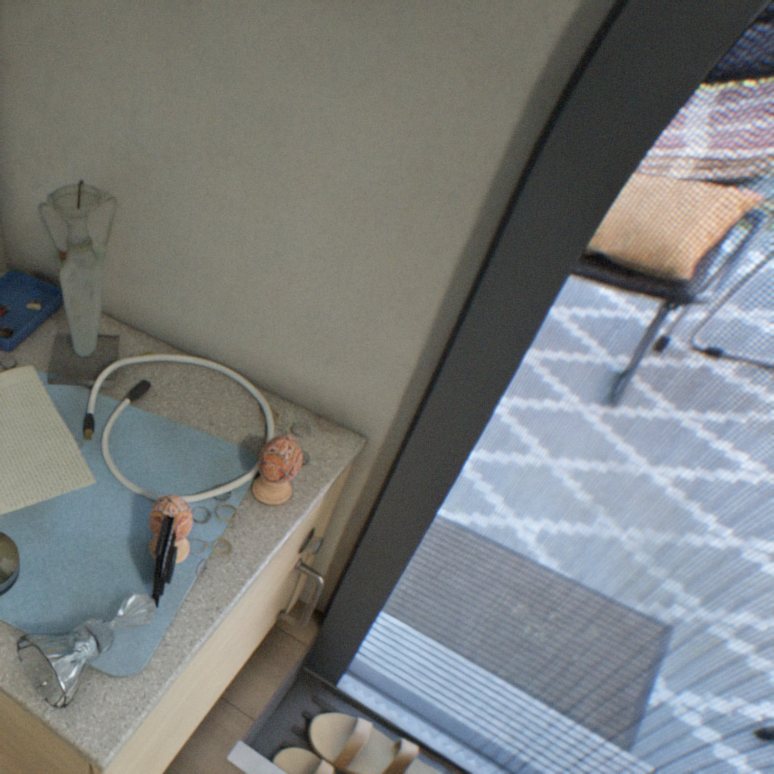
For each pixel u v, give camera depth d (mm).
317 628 1137
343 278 766
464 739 1090
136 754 775
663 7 485
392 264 722
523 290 624
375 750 1133
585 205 557
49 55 821
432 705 1190
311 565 1095
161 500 729
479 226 647
